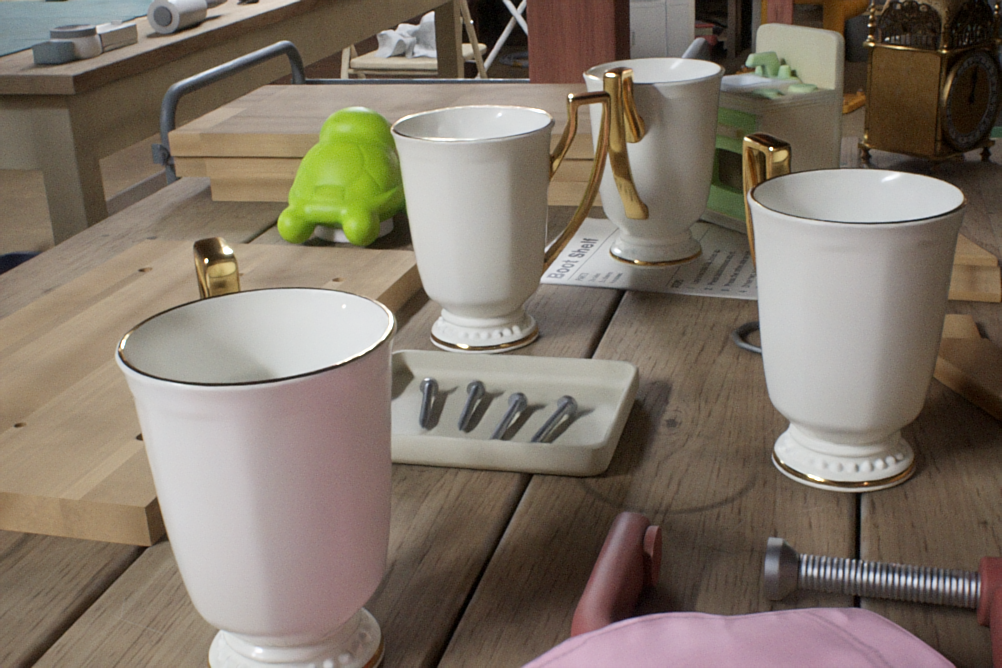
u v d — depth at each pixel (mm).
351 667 439
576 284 814
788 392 546
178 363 439
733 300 776
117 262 839
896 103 1027
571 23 1289
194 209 1022
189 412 382
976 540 510
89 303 766
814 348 526
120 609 491
